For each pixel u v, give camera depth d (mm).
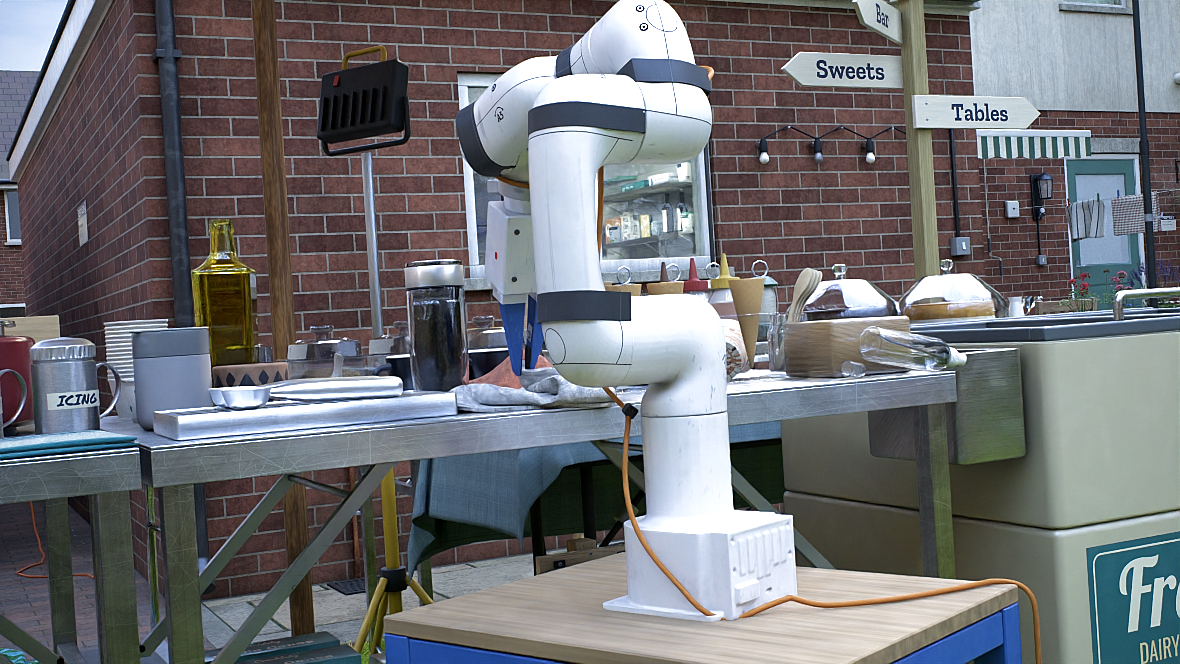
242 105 5086
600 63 1260
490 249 1488
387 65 3001
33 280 9990
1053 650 1841
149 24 4942
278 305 2429
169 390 1513
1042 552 1848
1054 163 12355
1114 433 1873
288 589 1536
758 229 6114
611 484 3164
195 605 1314
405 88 3012
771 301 4110
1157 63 12972
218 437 1354
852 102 6369
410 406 1442
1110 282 12687
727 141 6051
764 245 6127
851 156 6359
